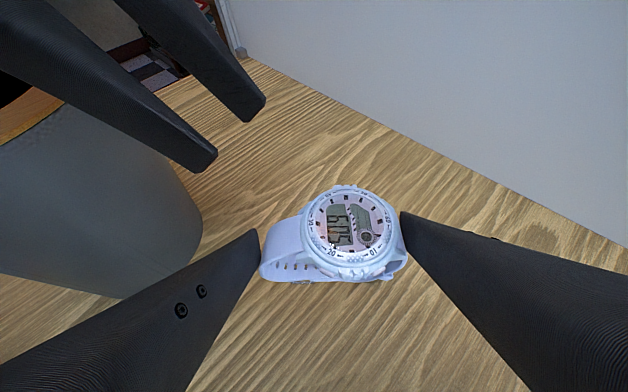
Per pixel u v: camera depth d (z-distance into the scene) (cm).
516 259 5.8
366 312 37.2
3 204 20.0
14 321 40.1
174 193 37.3
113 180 26.4
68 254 26.7
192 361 6.3
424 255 9.8
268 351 35.2
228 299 8.8
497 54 36.5
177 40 9.6
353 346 34.9
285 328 36.8
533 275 5.1
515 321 5.1
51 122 20.1
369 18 47.0
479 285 6.2
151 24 9.5
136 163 29.0
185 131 7.7
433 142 53.6
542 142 39.2
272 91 72.3
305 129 61.8
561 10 29.7
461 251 7.2
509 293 5.3
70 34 6.3
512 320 5.2
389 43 47.2
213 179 54.5
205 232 47.0
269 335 36.4
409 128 55.8
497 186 48.3
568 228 42.5
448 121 48.2
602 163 35.6
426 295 38.0
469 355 33.4
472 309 6.7
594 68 30.6
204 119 67.0
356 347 34.8
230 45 83.9
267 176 53.9
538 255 5.9
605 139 33.8
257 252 12.8
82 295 41.7
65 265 27.7
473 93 42.0
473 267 6.5
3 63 6.5
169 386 5.4
